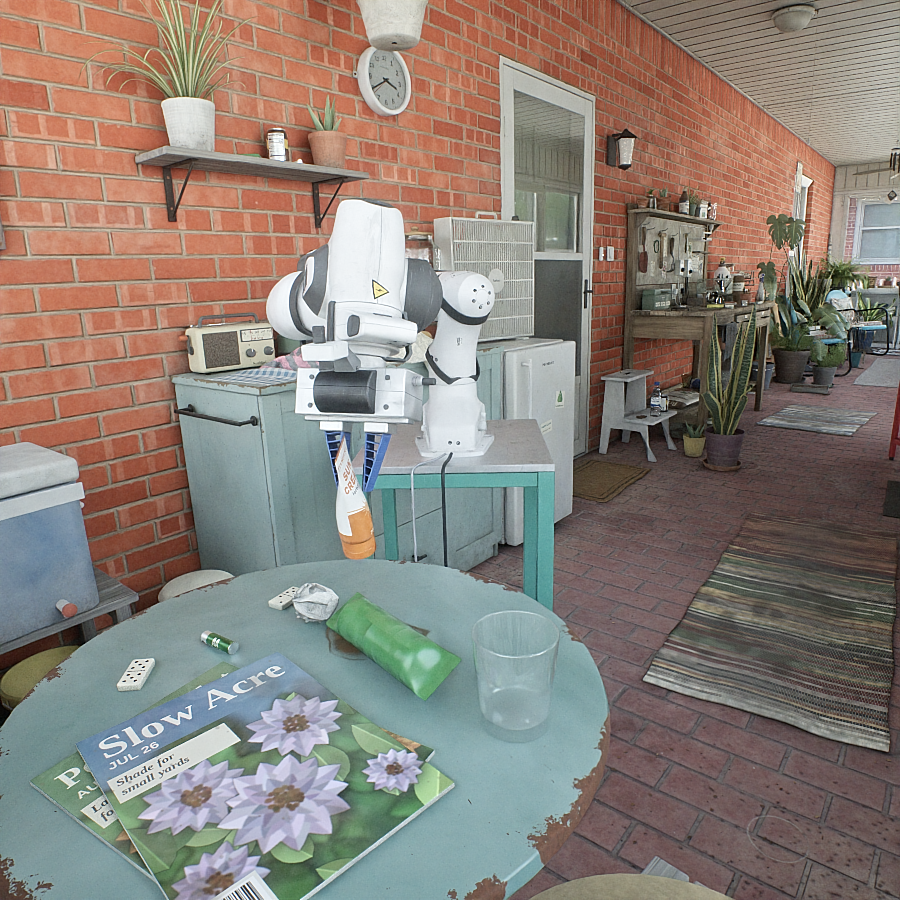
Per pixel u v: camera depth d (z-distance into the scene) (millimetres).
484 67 2770
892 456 3725
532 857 438
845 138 7388
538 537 1333
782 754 1470
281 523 1713
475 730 568
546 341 2710
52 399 1631
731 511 3017
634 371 4109
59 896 410
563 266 3547
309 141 2052
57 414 1648
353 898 410
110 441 1763
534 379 2520
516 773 515
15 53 1443
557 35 3177
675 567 2460
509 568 2502
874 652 1836
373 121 2334
